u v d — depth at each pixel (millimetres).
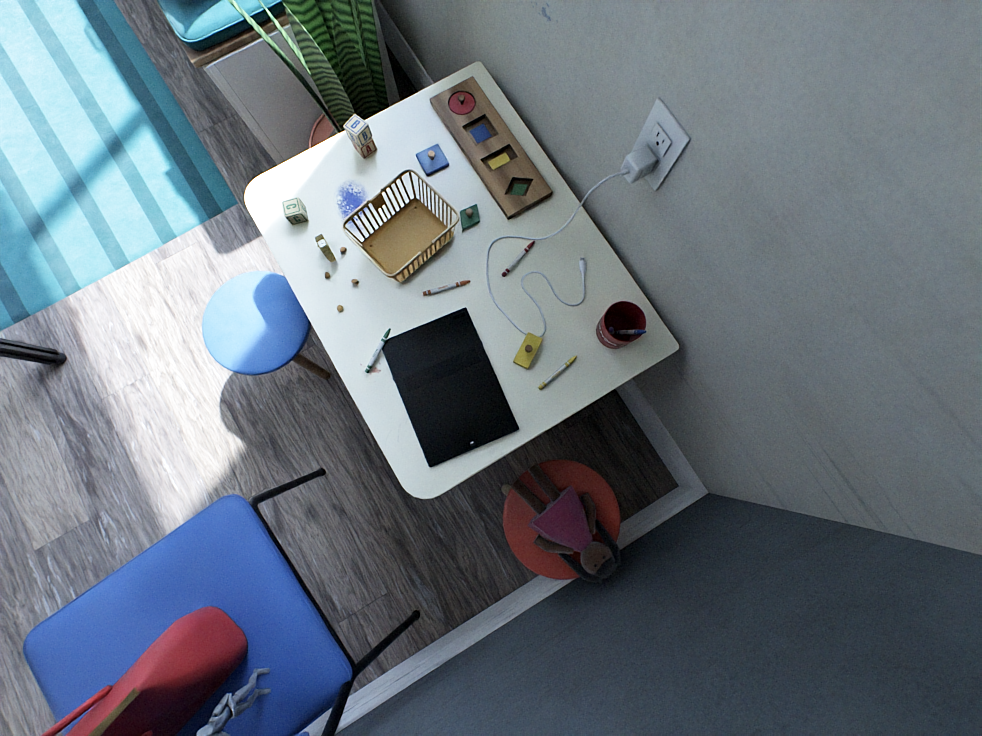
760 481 854
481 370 793
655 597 797
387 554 1227
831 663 480
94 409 1294
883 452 547
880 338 467
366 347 809
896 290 426
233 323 1043
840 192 422
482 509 1246
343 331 814
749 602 641
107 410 1293
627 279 829
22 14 1497
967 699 386
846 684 450
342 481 1259
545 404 792
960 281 377
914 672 427
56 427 1286
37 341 1327
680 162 586
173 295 1349
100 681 757
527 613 1054
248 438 1279
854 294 466
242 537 797
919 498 539
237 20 959
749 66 435
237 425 1285
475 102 878
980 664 406
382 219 825
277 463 1268
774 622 578
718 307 681
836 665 475
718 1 430
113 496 1254
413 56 1328
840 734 411
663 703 556
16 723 1167
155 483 1260
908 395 475
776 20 394
